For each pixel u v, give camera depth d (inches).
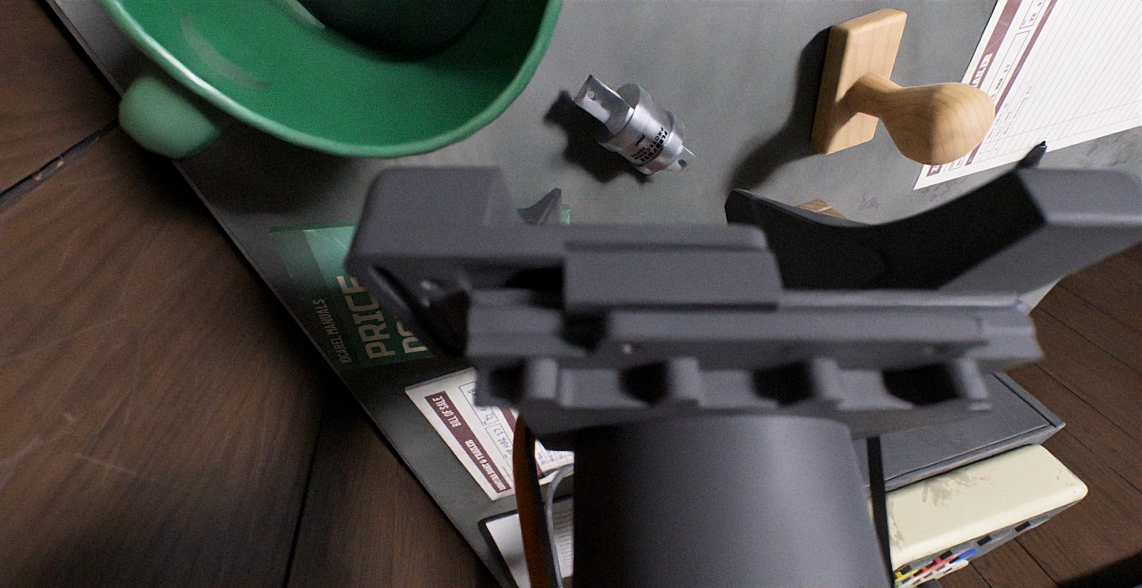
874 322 2.09
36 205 5.19
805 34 7.86
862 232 3.92
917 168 10.85
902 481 16.06
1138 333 40.71
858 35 7.42
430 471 14.33
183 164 6.69
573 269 2.28
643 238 2.29
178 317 6.91
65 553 4.68
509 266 2.52
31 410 4.67
